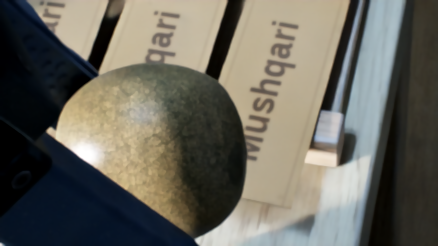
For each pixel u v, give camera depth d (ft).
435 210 5.387
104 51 1.927
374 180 1.783
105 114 1.019
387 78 1.852
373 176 1.759
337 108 1.789
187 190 1.016
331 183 1.741
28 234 0.801
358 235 1.688
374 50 1.886
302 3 1.880
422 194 5.443
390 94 1.870
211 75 1.880
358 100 1.829
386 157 2.580
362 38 1.903
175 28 1.867
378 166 1.820
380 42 1.895
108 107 1.020
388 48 1.886
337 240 1.683
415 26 6.048
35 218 0.793
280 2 1.884
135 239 0.888
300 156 1.694
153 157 1.004
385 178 2.626
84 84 1.095
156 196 1.017
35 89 0.695
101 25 1.961
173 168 1.006
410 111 5.730
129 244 0.888
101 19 1.891
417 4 6.136
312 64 1.803
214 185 1.027
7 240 0.792
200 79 1.038
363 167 1.754
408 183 5.484
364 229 1.723
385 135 1.873
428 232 5.321
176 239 0.973
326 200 1.724
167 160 1.004
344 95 1.821
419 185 5.473
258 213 1.720
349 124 1.803
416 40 5.992
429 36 6.001
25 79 0.687
